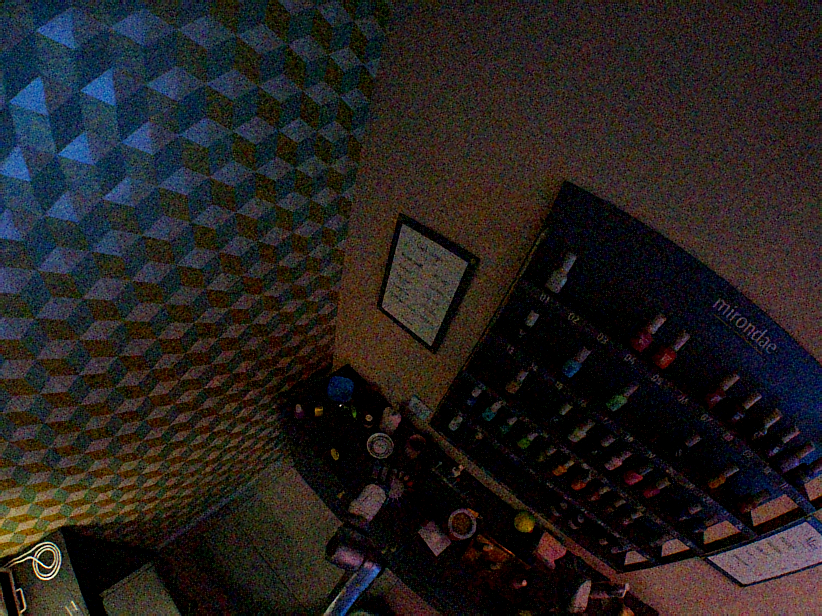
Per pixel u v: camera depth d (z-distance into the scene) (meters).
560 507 0.610
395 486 0.820
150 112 0.295
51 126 0.191
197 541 0.997
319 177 0.647
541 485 0.689
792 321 0.232
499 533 0.756
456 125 0.506
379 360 1.001
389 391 1.040
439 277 0.665
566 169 0.414
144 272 0.430
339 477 0.801
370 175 0.704
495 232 0.549
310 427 0.905
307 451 0.938
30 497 0.320
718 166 0.257
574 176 0.410
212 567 0.932
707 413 0.300
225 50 0.319
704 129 0.250
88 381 0.407
